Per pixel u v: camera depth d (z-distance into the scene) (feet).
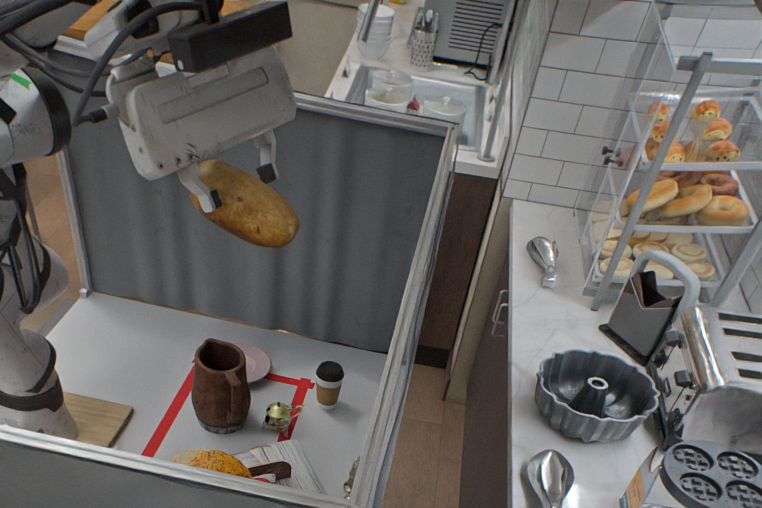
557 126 7.515
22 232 3.855
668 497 5.032
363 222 5.602
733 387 4.880
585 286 6.548
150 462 2.520
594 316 6.565
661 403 5.526
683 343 5.385
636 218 6.008
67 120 3.564
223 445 5.336
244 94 2.540
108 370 5.768
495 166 8.594
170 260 6.145
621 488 5.044
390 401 2.900
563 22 6.948
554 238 7.520
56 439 2.539
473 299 8.957
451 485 8.972
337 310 6.178
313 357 6.208
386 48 10.432
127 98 2.313
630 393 5.561
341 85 9.802
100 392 5.578
